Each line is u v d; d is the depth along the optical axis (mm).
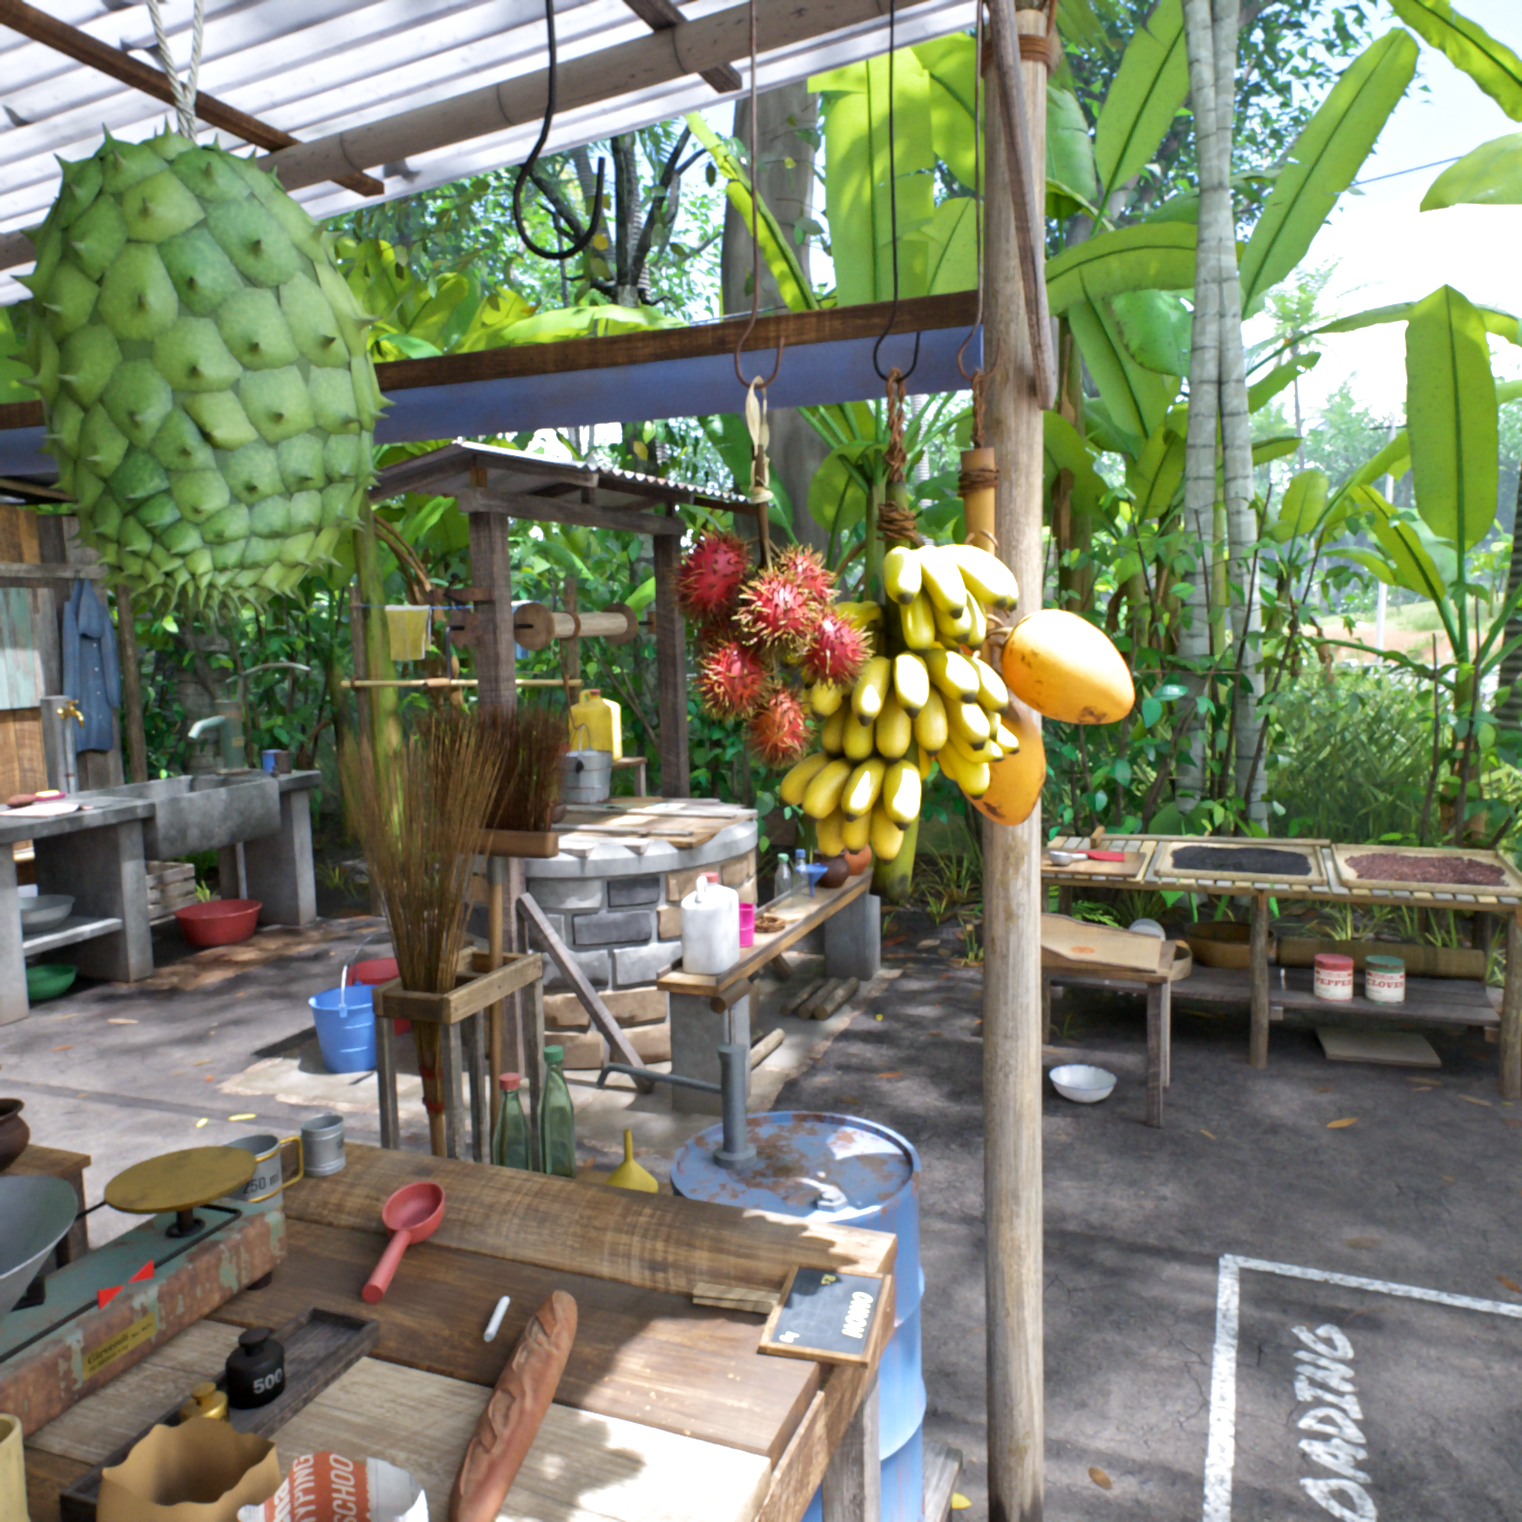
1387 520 5553
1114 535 7994
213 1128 3756
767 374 1876
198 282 356
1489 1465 2193
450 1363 1160
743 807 4830
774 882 6550
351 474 387
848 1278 1272
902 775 1083
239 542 355
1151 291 6328
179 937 6094
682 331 1933
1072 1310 2669
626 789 7366
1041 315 1500
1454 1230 2988
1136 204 16162
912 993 4888
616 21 1768
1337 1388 2401
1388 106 6684
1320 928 5417
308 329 375
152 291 355
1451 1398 2371
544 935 3963
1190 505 5609
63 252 362
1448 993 4065
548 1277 1303
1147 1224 3030
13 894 4823
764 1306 1224
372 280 6456
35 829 4834
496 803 2071
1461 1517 2073
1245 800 5664
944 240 5439
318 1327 1204
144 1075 4222
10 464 2513
